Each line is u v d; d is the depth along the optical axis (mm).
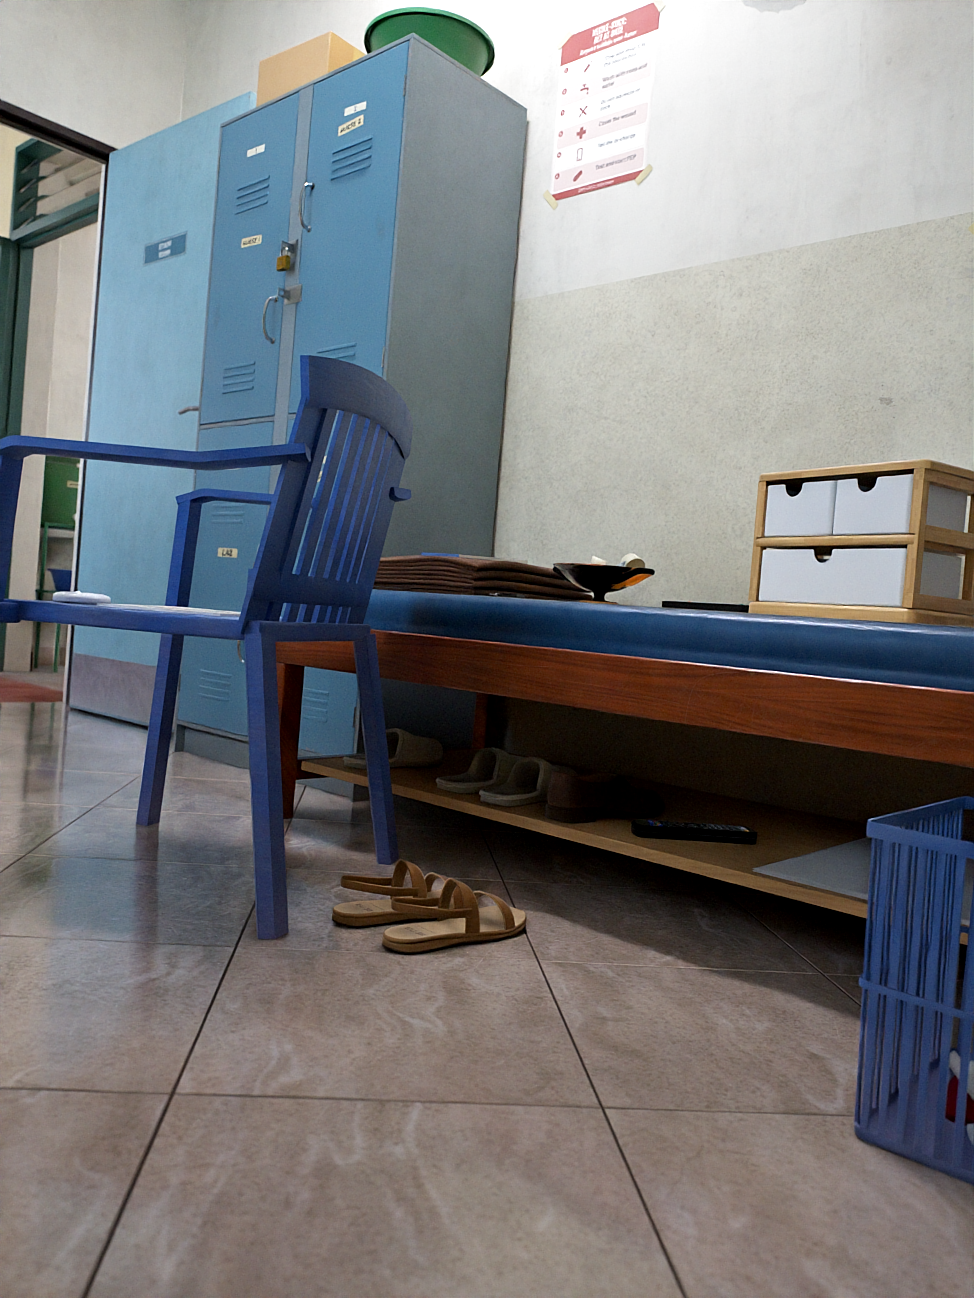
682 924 1606
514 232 2652
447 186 2462
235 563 2743
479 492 2626
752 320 2210
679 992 1302
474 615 1799
